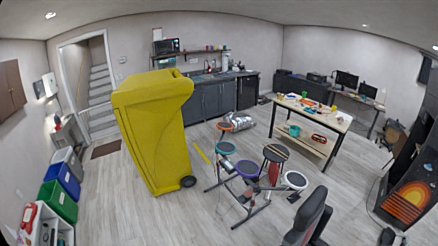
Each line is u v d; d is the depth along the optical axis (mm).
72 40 1367
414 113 1420
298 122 2987
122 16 1776
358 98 2381
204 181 1730
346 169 1665
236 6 2292
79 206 1052
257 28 3497
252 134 2647
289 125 2459
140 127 1095
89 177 1523
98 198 1263
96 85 2978
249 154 2173
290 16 2691
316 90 3253
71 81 1809
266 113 3398
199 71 3119
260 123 2992
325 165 1650
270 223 1193
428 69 851
